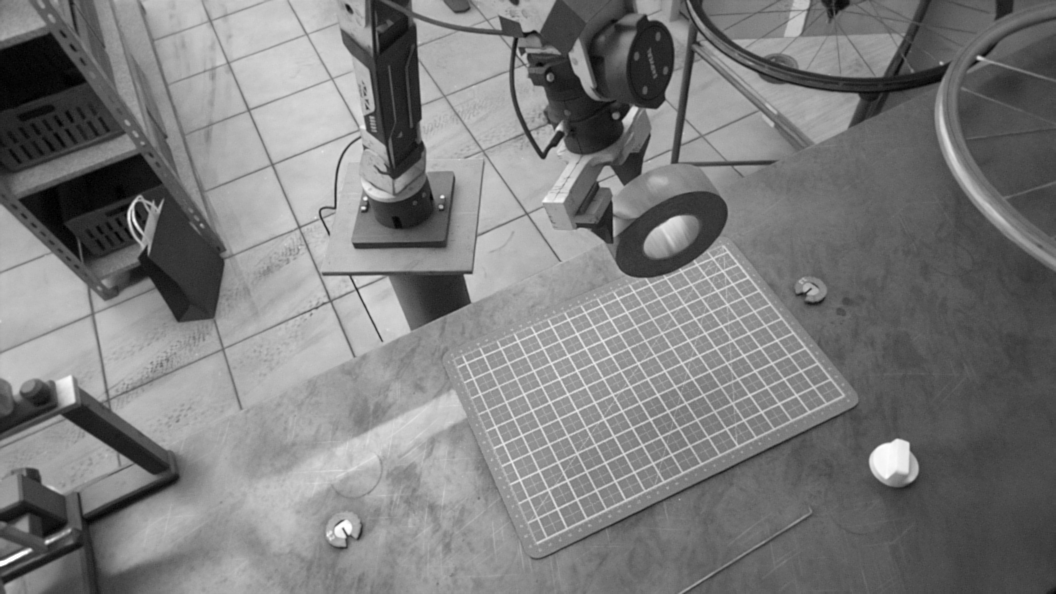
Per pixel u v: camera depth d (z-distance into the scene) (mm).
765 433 829
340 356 1985
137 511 843
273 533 814
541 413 867
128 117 1773
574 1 492
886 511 771
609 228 654
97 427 737
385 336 2010
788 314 917
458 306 1210
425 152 947
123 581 798
